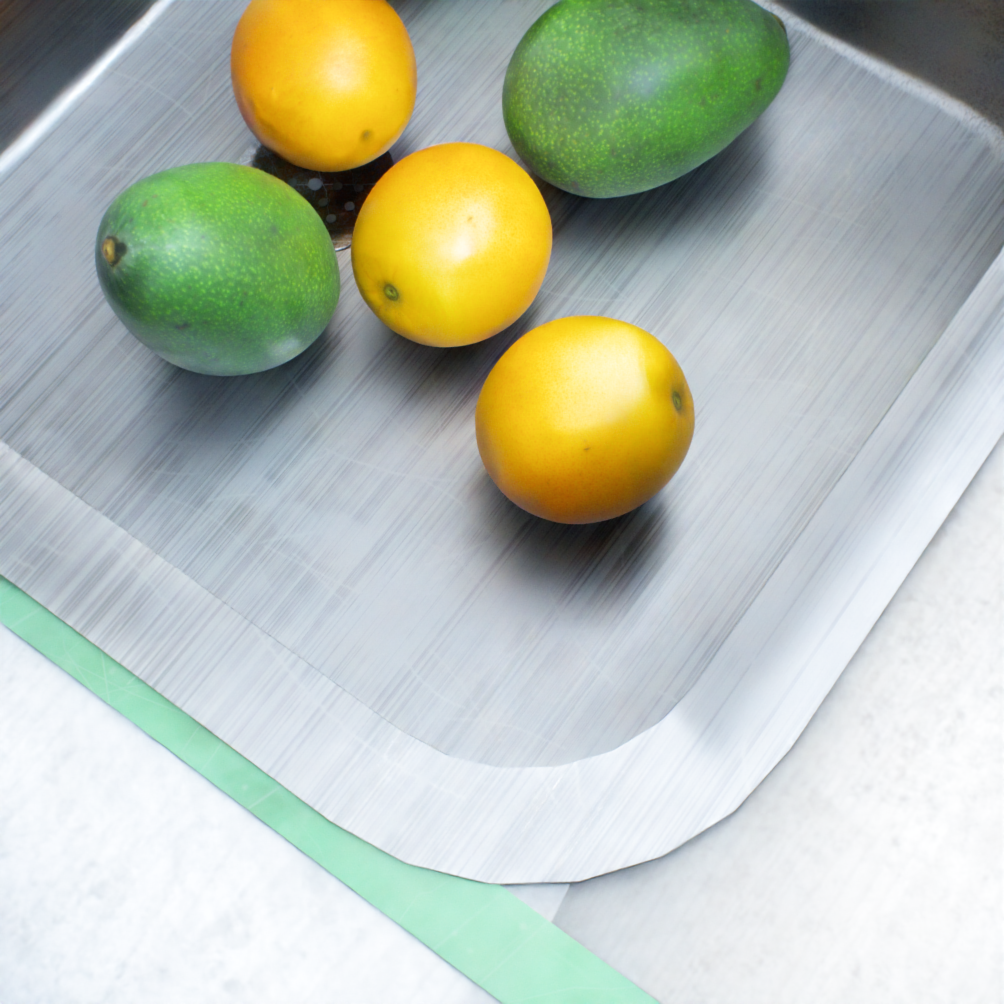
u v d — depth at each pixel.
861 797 0.337
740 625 0.351
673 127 0.551
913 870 0.331
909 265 0.586
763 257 0.588
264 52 0.554
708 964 0.325
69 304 0.584
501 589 0.539
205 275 0.492
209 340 0.511
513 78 0.563
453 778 0.339
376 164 0.604
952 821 0.335
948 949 0.325
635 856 0.332
